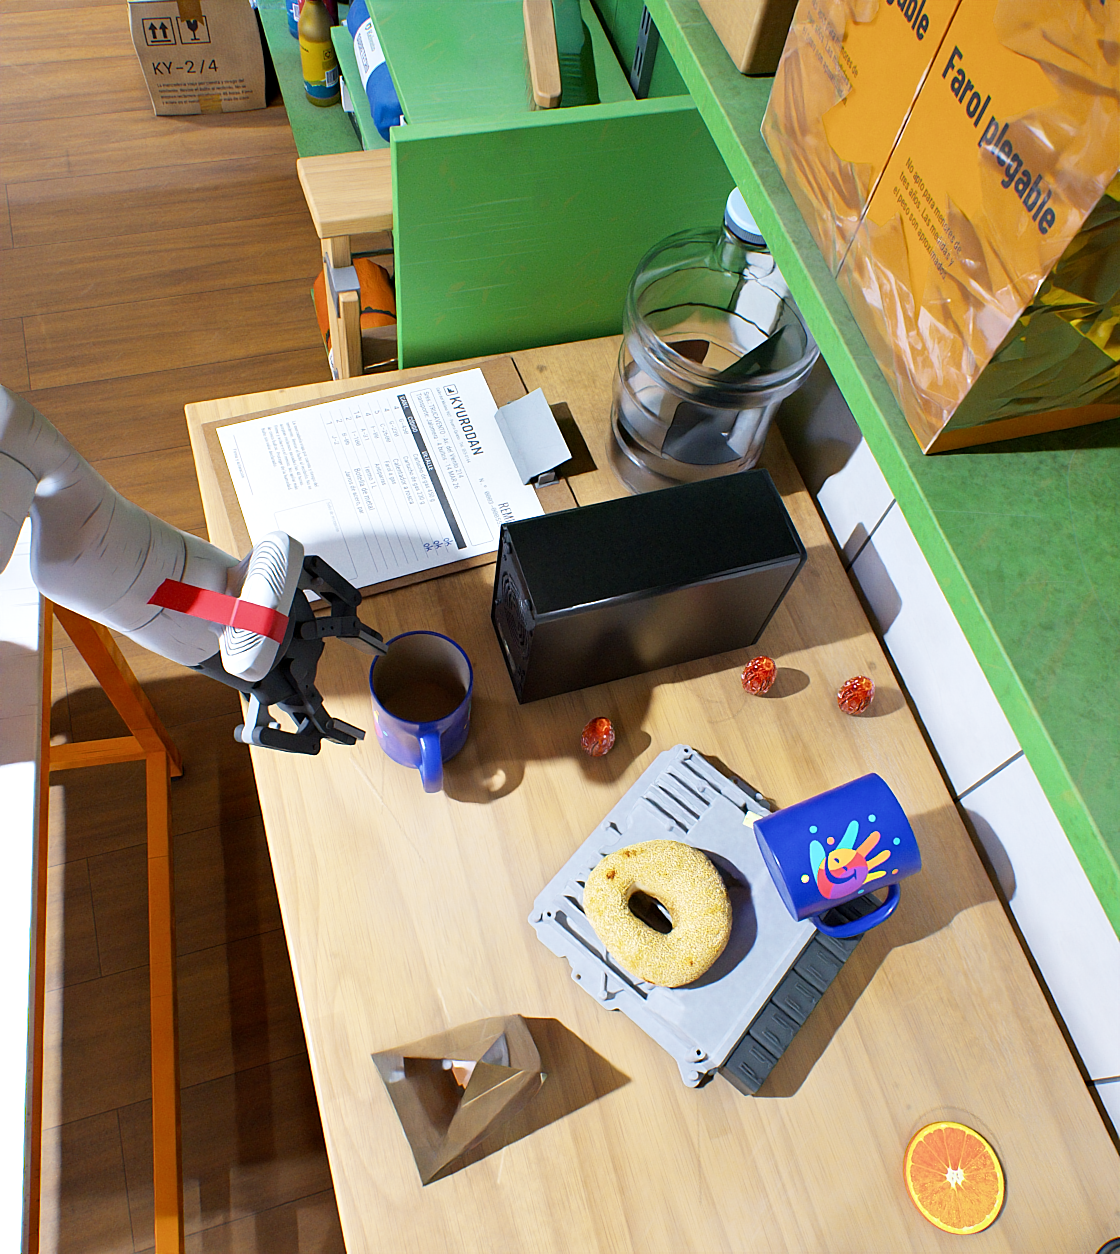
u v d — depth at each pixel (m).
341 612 0.775
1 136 2.340
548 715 0.938
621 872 0.804
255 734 0.701
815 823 0.783
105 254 2.225
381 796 0.889
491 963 0.839
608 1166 0.784
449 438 1.051
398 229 0.942
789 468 1.087
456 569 0.988
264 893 1.687
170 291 2.201
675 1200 0.779
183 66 2.328
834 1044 0.841
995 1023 0.862
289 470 1.014
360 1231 0.749
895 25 0.411
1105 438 0.466
